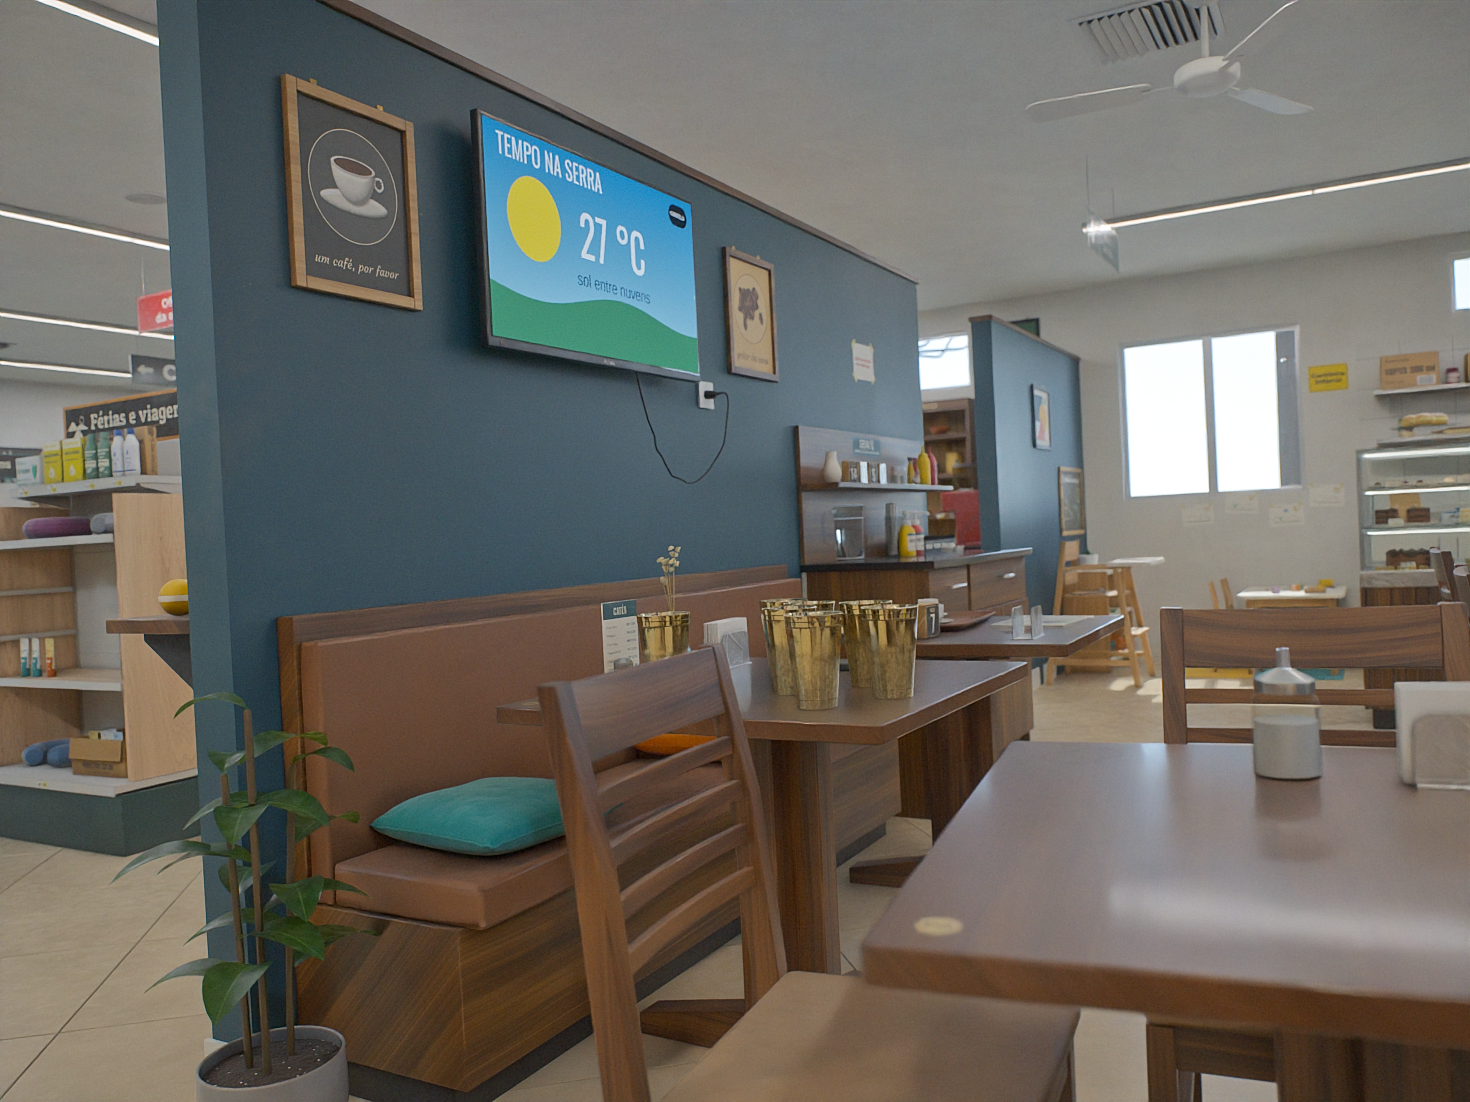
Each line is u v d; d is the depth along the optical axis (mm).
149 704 4125
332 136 2365
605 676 1296
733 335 3803
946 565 4073
